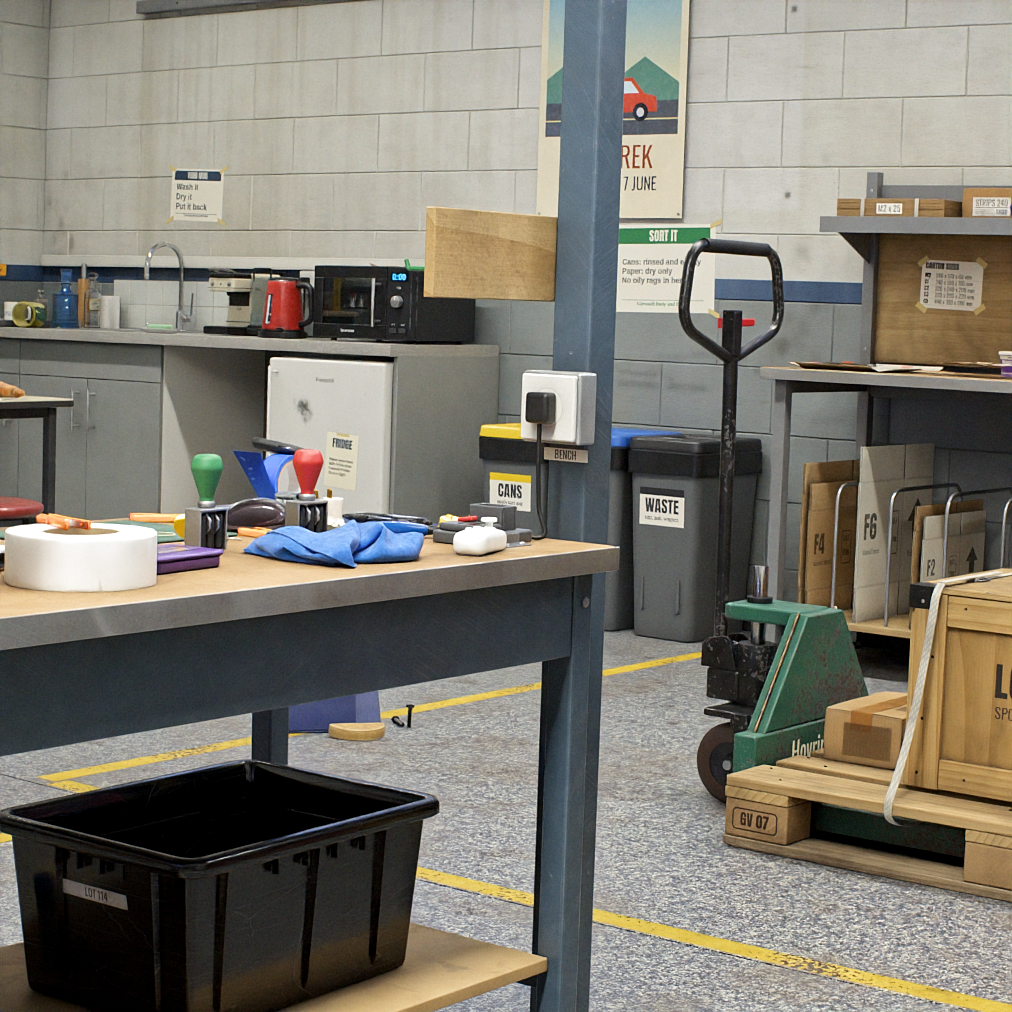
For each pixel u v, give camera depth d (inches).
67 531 89.38
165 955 94.78
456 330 304.09
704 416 289.38
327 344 298.00
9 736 80.07
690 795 188.30
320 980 101.74
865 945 144.50
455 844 168.48
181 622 85.23
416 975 105.99
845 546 262.00
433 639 99.16
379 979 105.14
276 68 333.47
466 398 304.66
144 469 324.29
